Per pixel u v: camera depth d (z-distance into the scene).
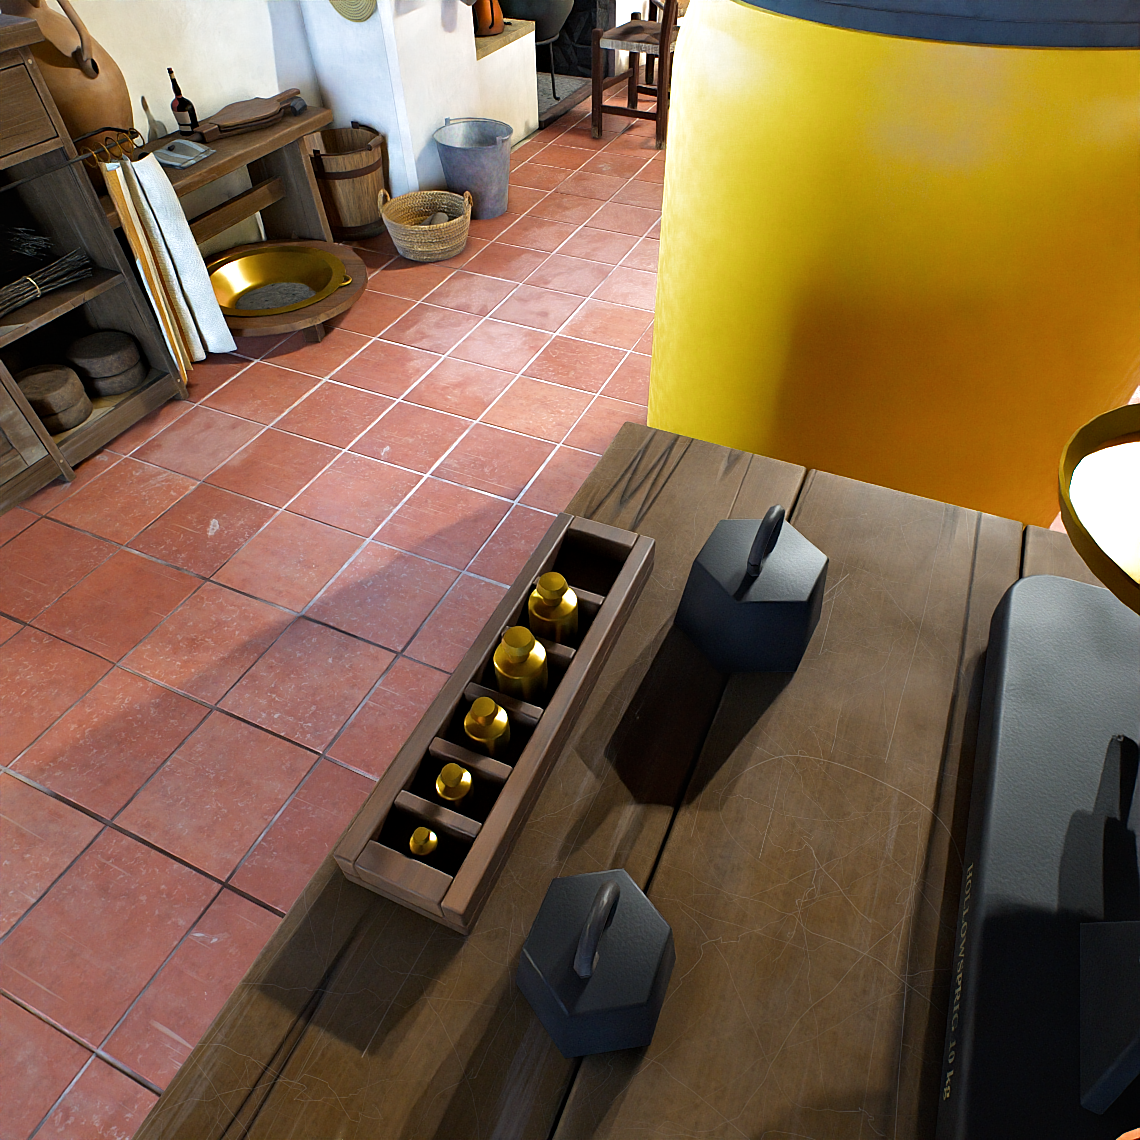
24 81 1.558
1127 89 0.918
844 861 0.383
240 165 2.194
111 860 1.252
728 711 0.442
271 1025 0.336
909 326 1.142
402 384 2.186
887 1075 0.322
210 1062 0.327
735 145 1.145
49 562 1.713
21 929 1.182
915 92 0.963
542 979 0.305
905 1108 0.314
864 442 1.303
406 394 2.152
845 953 0.354
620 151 3.432
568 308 2.478
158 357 2.043
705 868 0.381
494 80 3.203
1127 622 0.434
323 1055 0.328
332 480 1.900
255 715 1.437
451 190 2.900
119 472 1.925
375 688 1.478
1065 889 0.334
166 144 2.225
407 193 2.913
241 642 1.555
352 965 0.352
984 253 1.046
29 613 1.612
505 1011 0.338
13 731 1.419
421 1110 0.315
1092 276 1.068
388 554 1.723
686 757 0.422
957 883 0.375
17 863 1.251
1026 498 1.407
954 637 0.478
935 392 1.207
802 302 1.194
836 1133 0.309
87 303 2.011
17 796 1.331
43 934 1.176
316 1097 0.318
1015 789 0.366
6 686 1.487
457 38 2.860
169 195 1.828
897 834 0.392
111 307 1.979
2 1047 1.076
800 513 0.557
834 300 1.163
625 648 0.474
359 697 1.462
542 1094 0.318
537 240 2.821
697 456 0.603
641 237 2.837
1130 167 0.963
